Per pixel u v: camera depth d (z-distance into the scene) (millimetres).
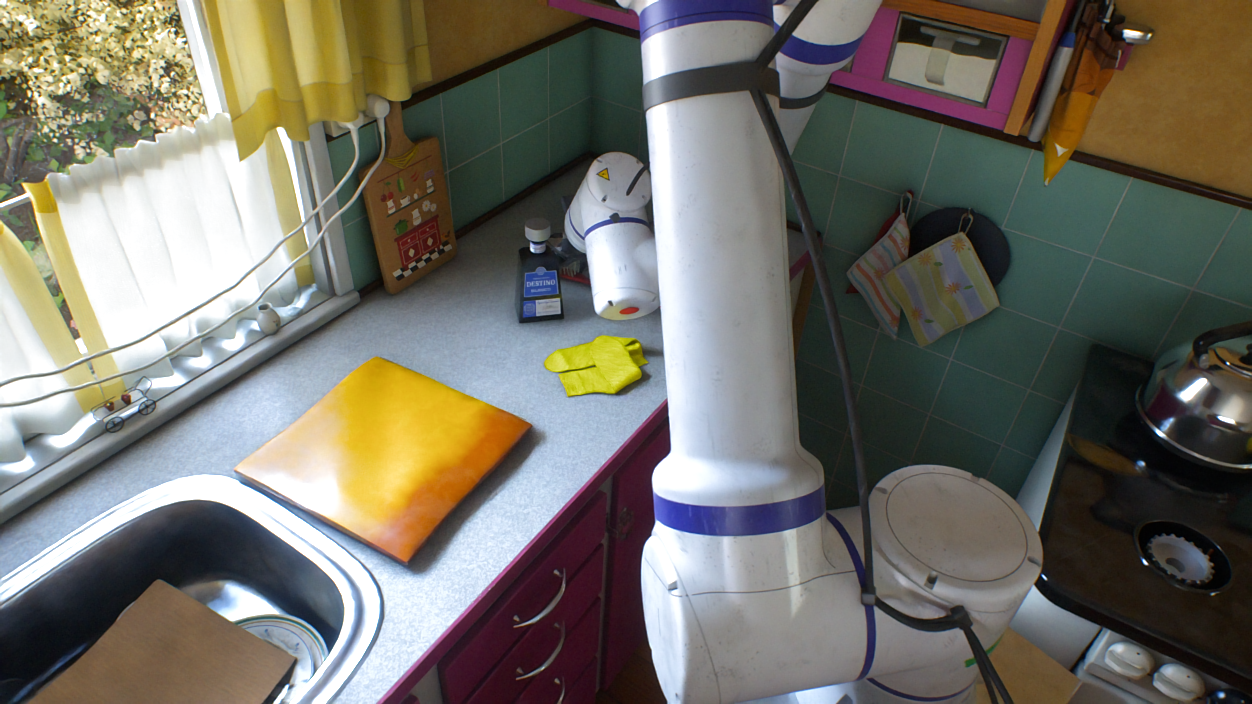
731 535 701
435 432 1180
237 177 1211
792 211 1700
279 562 1095
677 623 702
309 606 1104
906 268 1576
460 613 992
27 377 995
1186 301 1369
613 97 1804
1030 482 1577
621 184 1218
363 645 953
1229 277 1315
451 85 1447
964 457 1773
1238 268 1302
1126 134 1300
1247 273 1298
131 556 1089
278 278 1245
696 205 699
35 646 1021
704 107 687
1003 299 1543
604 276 1196
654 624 794
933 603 728
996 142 1408
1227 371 1152
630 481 1309
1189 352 1196
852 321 1755
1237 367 1151
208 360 1281
